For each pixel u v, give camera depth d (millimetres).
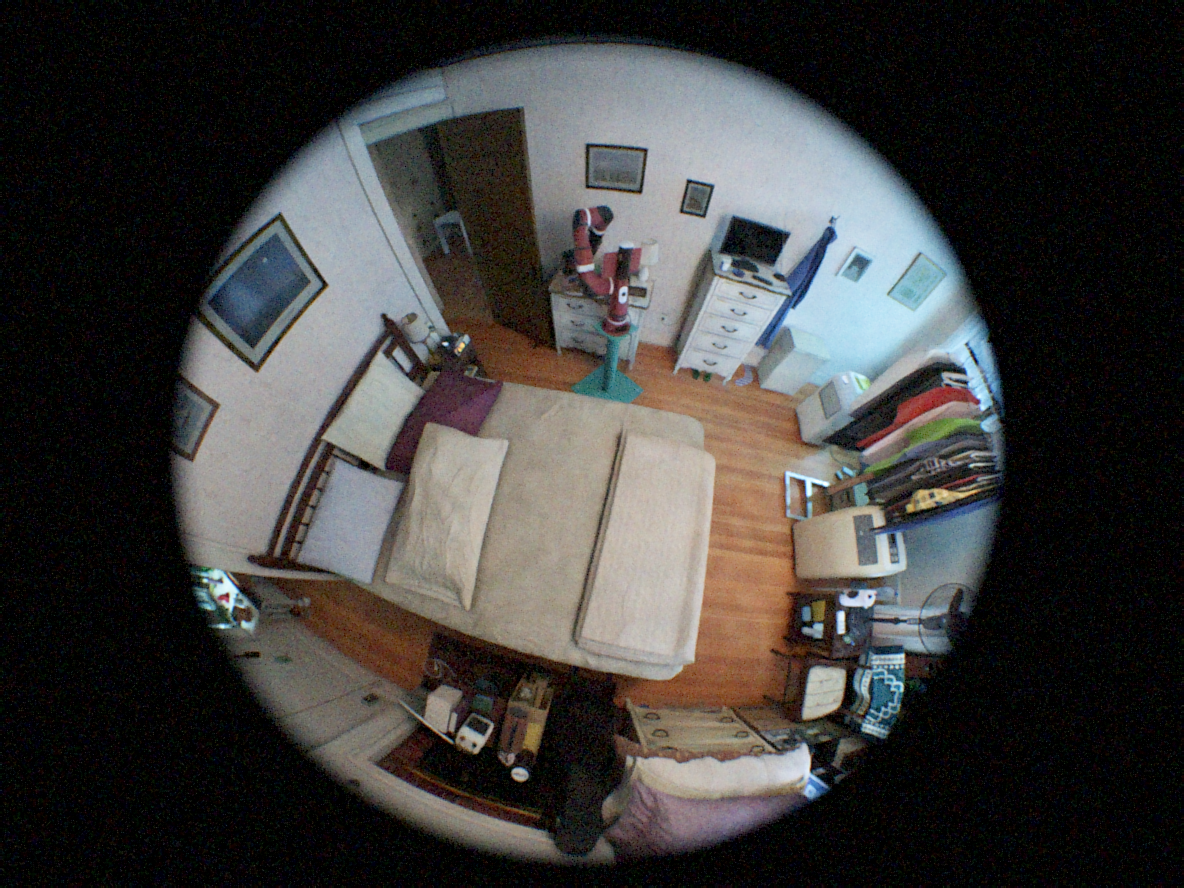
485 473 1354
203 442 519
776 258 1495
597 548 1257
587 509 1373
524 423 1579
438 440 1290
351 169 746
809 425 2175
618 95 938
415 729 1059
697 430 1577
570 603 1182
